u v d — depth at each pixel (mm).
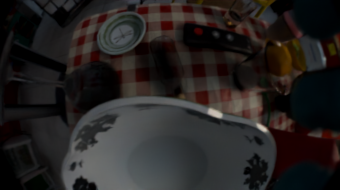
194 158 161
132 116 108
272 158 76
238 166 125
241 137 114
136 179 146
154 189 146
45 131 689
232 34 187
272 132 116
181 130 154
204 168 160
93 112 62
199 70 190
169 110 107
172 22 195
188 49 192
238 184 113
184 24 184
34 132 623
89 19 178
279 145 87
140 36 162
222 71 195
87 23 177
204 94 187
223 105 189
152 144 157
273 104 205
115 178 127
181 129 153
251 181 95
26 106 213
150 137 157
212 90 189
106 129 101
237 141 122
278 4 1076
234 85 195
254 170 99
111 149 126
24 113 180
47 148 654
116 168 134
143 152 154
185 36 178
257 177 89
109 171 123
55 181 555
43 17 787
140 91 177
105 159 120
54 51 812
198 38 177
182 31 195
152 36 188
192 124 137
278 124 202
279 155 77
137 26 176
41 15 774
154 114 116
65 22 779
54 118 746
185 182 154
